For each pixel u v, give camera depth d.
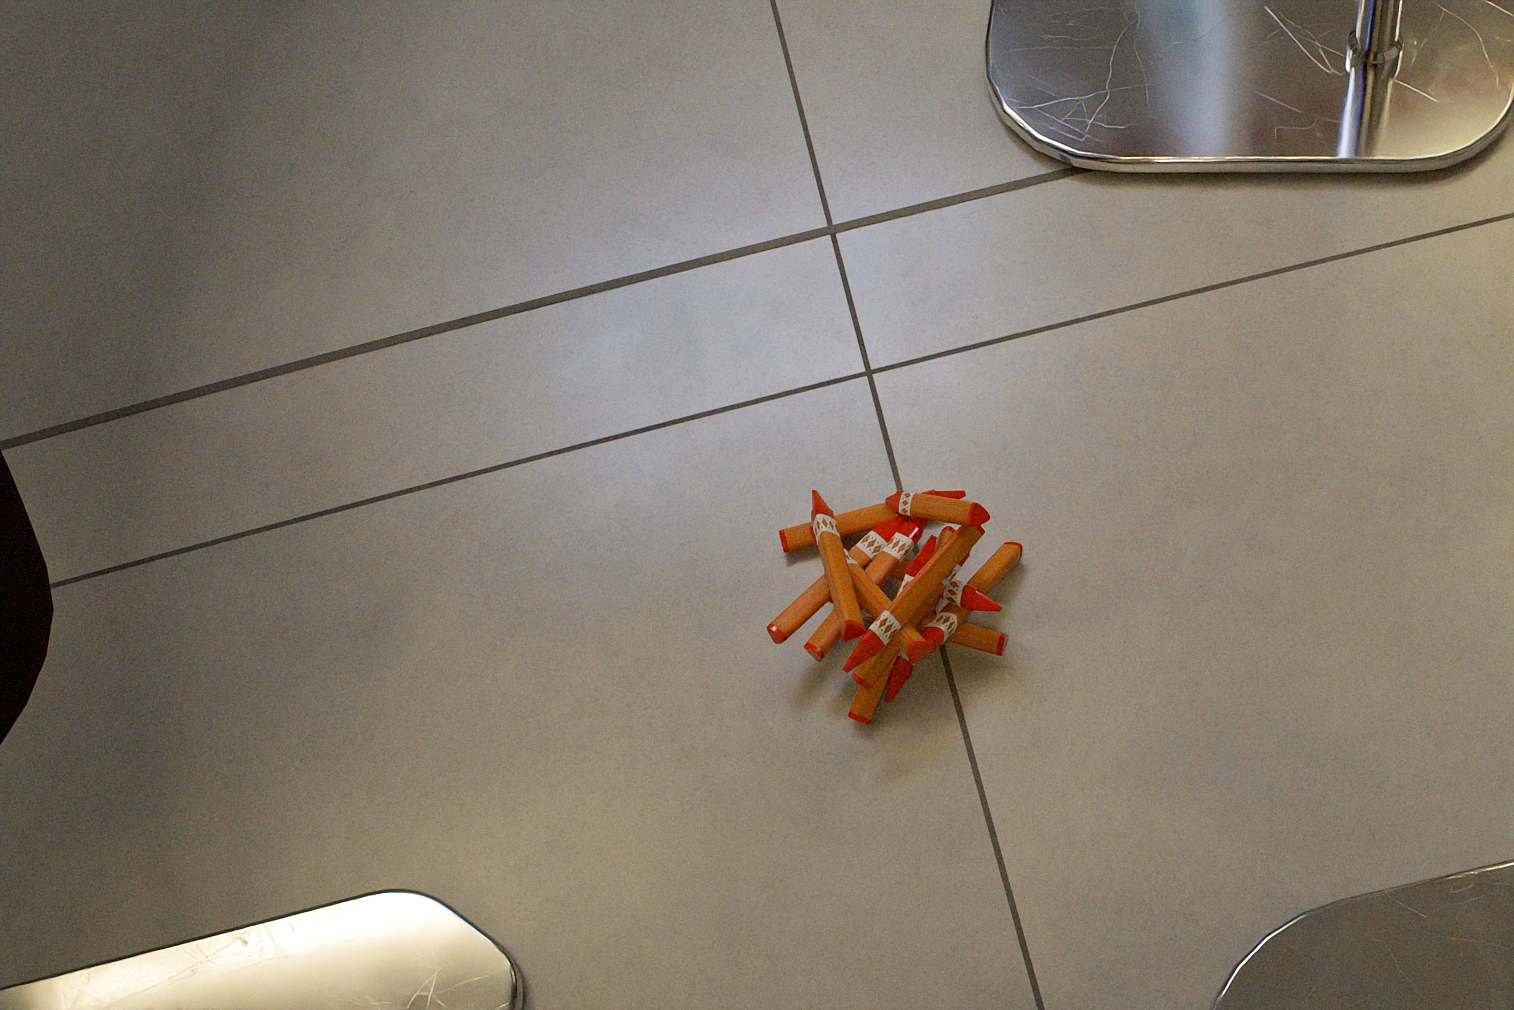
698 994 1.125
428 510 1.237
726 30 1.381
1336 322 1.299
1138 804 1.173
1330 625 1.218
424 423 1.260
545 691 1.192
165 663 1.194
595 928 1.138
